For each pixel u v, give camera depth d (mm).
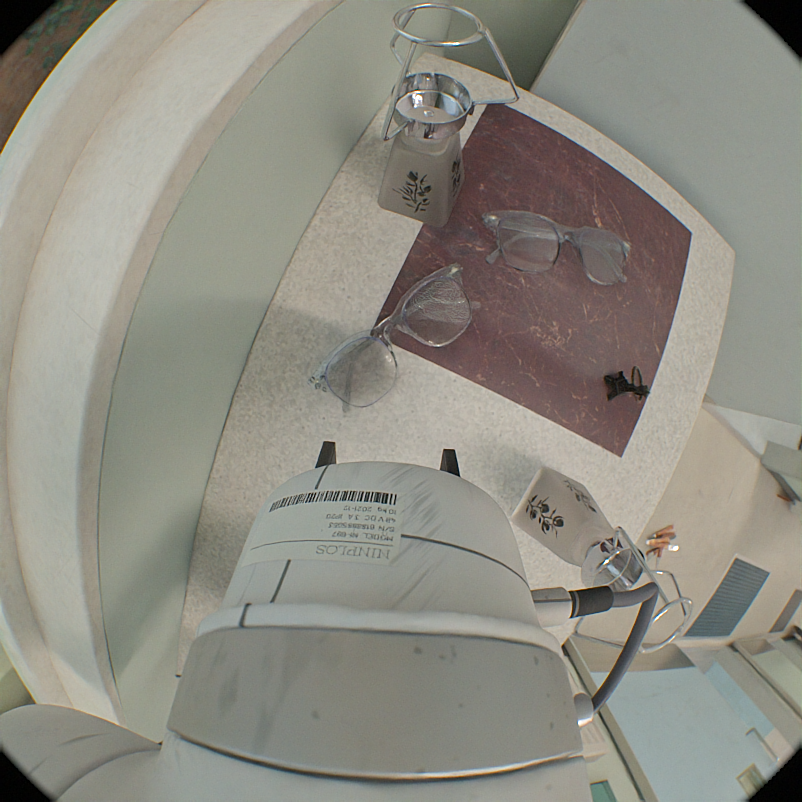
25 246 85
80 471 110
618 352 271
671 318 267
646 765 439
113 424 128
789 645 1308
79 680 135
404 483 82
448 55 286
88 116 76
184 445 215
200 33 80
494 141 244
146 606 208
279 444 279
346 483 81
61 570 117
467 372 272
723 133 146
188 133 91
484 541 73
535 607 73
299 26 90
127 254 98
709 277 261
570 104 246
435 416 277
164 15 62
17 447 107
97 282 98
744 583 1272
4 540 105
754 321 364
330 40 116
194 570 296
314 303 264
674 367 274
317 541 66
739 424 1118
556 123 241
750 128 113
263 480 283
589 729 607
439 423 278
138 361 133
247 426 277
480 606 55
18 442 106
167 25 71
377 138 244
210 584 299
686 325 269
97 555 134
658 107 177
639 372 270
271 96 117
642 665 1040
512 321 267
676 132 191
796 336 289
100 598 138
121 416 133
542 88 242
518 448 282
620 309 266
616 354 271
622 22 107
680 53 100
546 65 206
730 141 147
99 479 127
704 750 414
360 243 258
